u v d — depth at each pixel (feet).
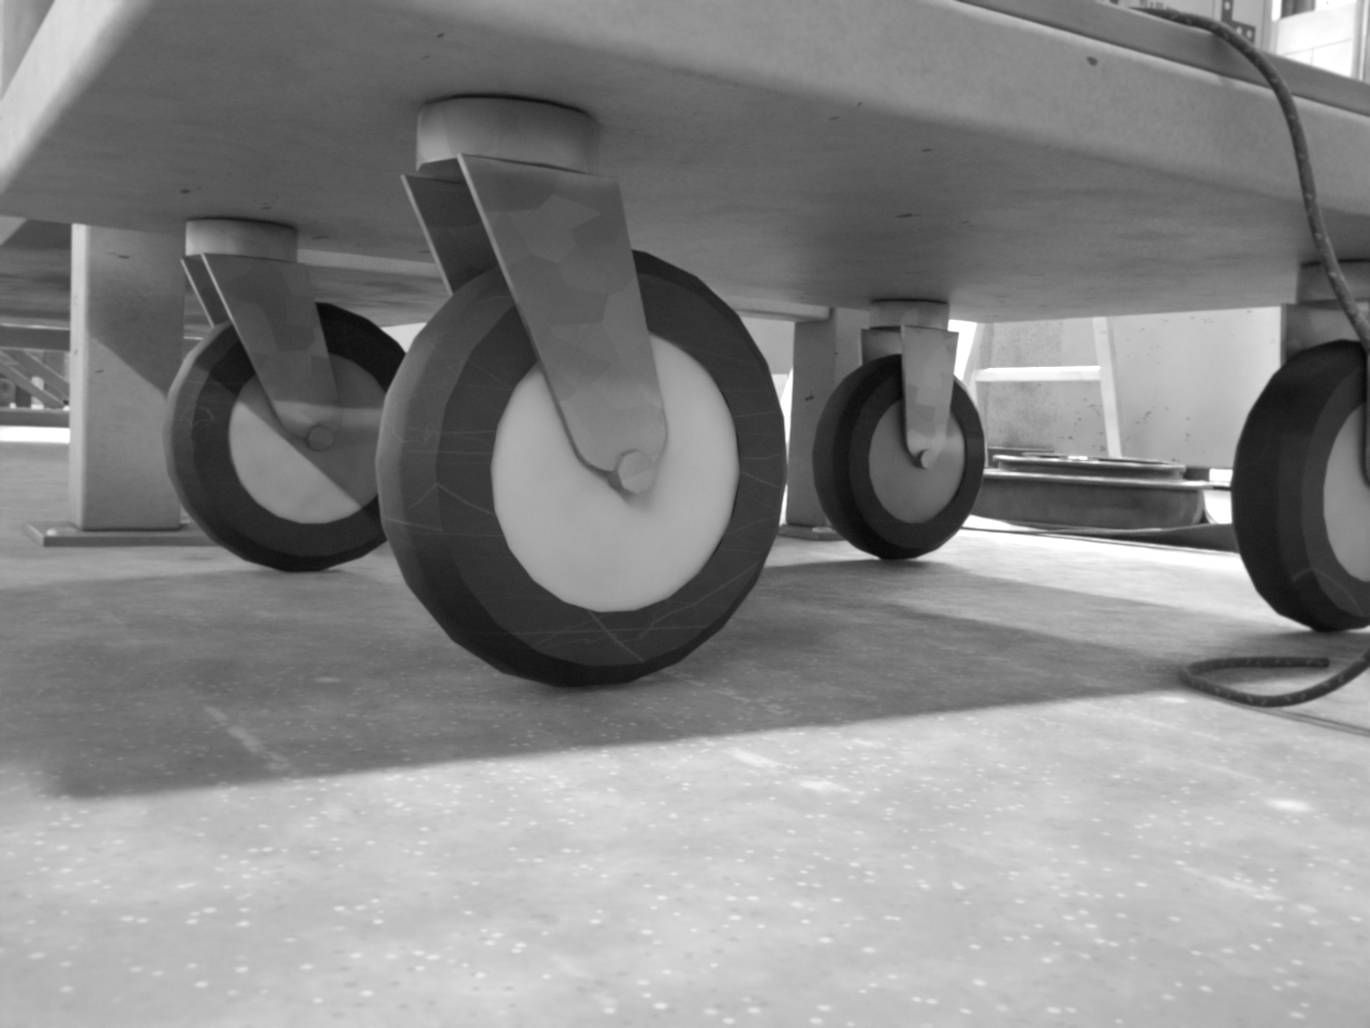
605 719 1.110
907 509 2.585
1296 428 1.724
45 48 1.258
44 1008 0.538
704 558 1.243
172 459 1.881
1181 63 1.288
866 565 2.520
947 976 0.612
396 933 0.633
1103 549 3.173
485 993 0.571
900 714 1.184
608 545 1.183
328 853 0.742
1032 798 0.924
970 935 0.664
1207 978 0.623
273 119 1.215
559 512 1.155
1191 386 8.350
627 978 0.593
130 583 1.804
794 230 1.741
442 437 1.090
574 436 1.136
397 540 1.120
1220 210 1.455
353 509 2.003
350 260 2.497
